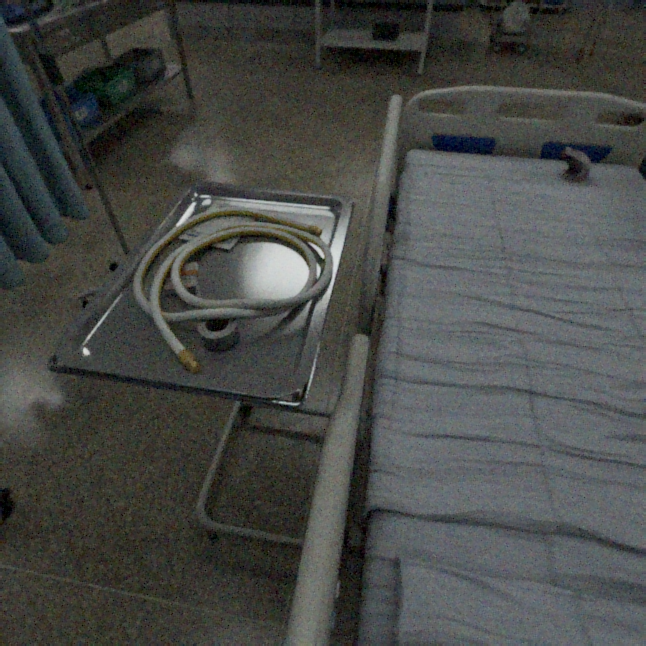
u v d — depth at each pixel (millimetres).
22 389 1670
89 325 582
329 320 1940
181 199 797
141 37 5530
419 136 1661
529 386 857
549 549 649
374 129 3463
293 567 1237
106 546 1275
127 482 1411
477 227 1256
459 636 529
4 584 1205
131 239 2379
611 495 704
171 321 577
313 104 3854
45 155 1769
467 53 5045
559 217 1295
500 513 682
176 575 1222
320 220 786
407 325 973
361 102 3894
